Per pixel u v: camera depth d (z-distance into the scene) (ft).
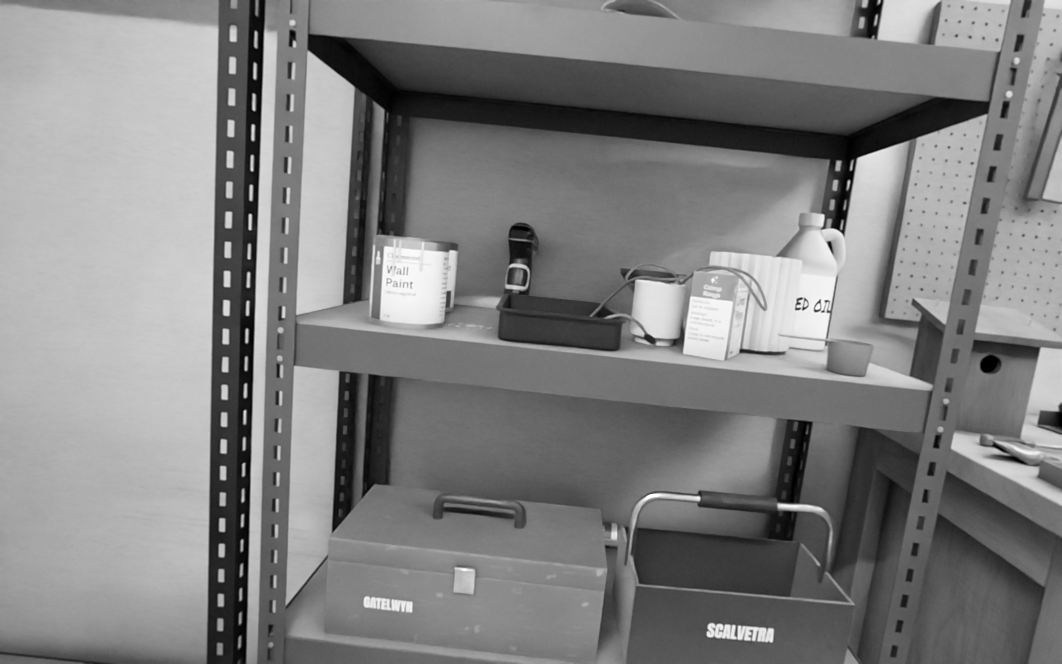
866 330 4.041
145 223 4.076
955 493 3.078
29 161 4.037
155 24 3.885
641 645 2.805
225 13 2.374
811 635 2.803
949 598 3.218
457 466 4.264
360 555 2.779
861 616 4.025
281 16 2.369
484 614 2.804
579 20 2.351
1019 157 3.770
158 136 3.989
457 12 2.360
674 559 3.388
